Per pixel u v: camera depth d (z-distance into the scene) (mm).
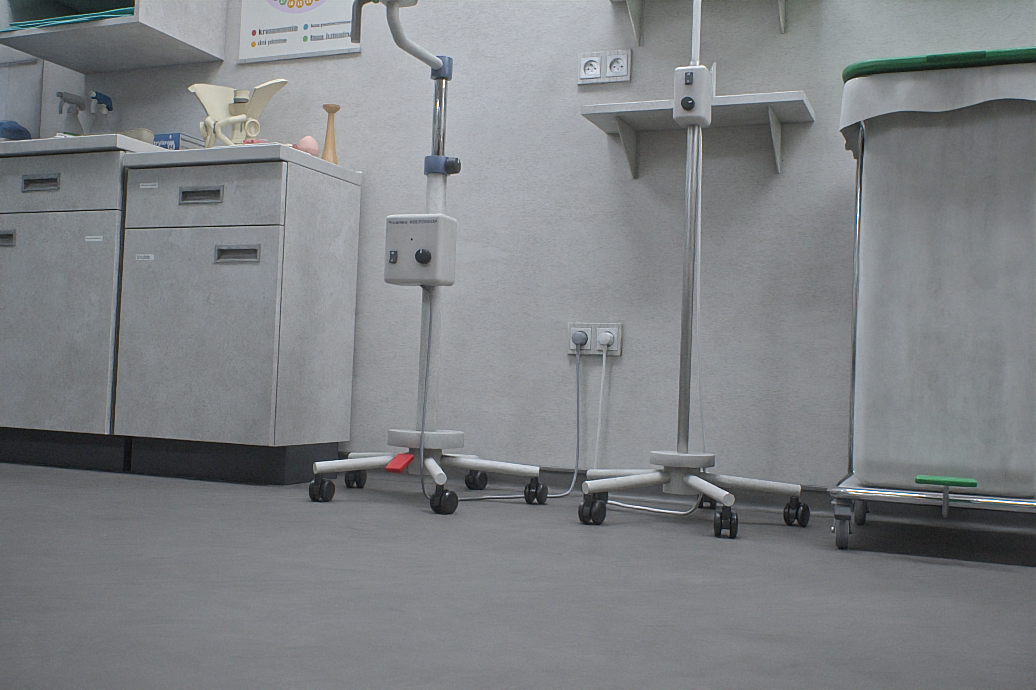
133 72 3306
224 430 2623
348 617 1249
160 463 2784
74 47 3096
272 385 2575
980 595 1540
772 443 2482
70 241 2839
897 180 1958
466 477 2704
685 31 2616
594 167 2691
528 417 2727
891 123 1967
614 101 2679
